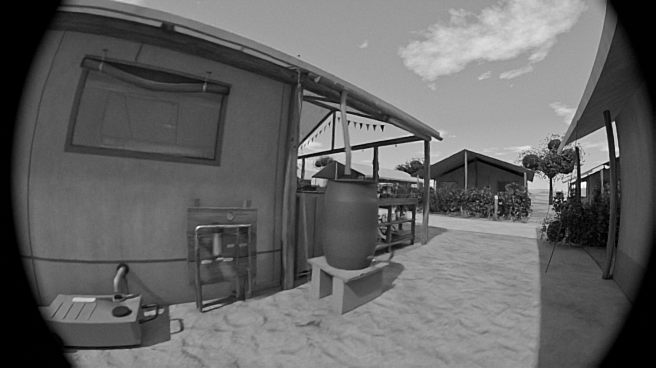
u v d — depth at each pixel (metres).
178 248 1.325
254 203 1.739
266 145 1.824
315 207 2.195
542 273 1.856
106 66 0.921
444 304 1.541
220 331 1.088
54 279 0.683
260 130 1.780
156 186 1.245
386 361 0.951
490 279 1.939
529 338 0.908
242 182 1.677
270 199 1.843
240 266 1.502
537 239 3.477
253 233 1.588
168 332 0.945
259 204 1.766
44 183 0.704
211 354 0.871
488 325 1.158
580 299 1.120
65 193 0.815
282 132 1.937
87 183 0.921
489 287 1.751
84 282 0.841
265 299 1.585
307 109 5.872
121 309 0.771
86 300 0.718
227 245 1.447
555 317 1.023
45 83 0.656
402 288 1.896
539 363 0.677
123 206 1.092
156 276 1.197
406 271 2.365
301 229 2.069
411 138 3.985
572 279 1.516
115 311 0.734
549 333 0.883
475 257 2.744
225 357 0.875
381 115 2.760
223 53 1.446
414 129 3.119
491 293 1.622
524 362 0.729
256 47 1.466
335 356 0.994
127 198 1.113
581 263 1.856
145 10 0.914
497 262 2.443
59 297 0.603
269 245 1.814
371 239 1.606
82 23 0.718
